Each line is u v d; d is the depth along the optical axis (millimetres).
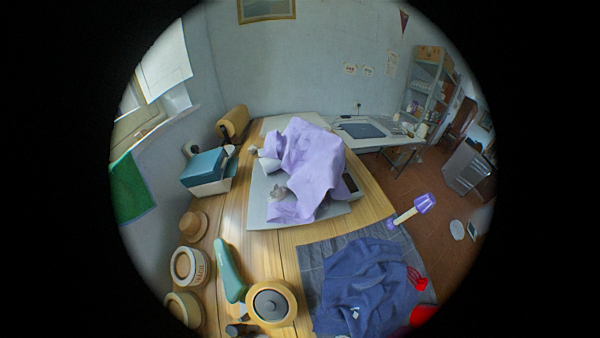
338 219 296
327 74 789
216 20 252
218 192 348
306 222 262
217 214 299
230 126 520
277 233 273
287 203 286
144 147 140
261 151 485
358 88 914
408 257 181
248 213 278
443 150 2045
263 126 700
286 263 216
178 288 98
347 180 362
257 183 353
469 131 1465
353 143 685
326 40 562
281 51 591
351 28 473
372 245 223
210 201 331
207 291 129
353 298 142
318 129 317
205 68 421
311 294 161
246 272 191
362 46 596
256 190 334
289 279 188
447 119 1447
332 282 167
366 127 832
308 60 680
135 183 105
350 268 196
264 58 603
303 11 360
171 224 221
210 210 306
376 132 774
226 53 481
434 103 1089
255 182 356
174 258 127
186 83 304
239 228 274
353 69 766
